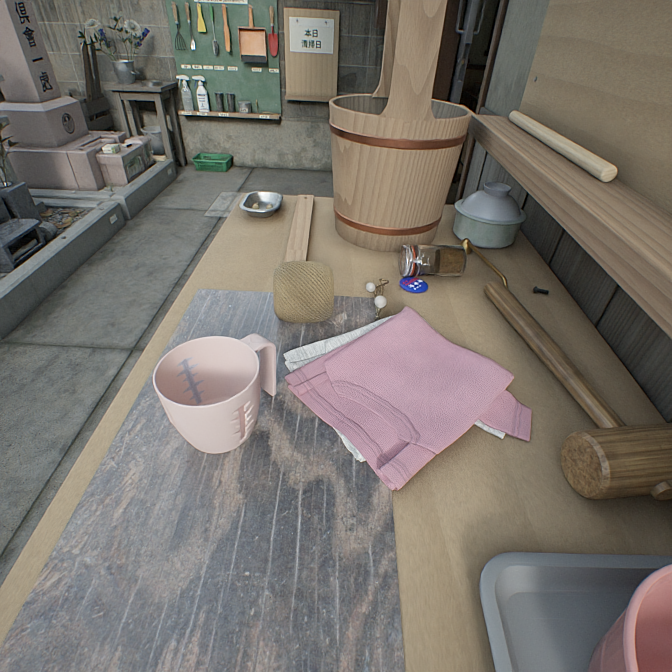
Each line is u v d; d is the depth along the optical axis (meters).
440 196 0.656
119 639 0.251
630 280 0.289
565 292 0.620
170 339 0.485
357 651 0.254
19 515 1.089
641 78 0.441
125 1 2.895
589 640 0.260
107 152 2.631
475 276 0.644
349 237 0.709
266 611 0.269
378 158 0.588
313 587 0.282
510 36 0.917
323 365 0.446
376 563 0.297
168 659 0.245
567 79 0.597
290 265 0.481
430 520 0.326
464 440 0.390
